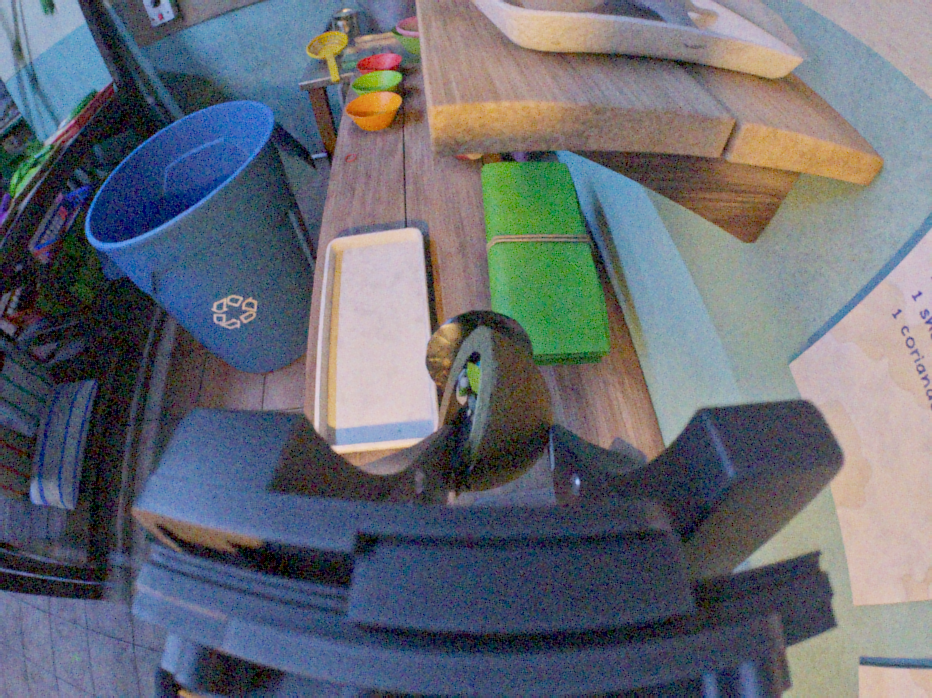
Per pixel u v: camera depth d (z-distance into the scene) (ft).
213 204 2.511
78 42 3.146
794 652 0.677
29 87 3.132
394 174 2.326
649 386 1.658
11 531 3.025
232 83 5.000
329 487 0.169
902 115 0.359
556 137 0.436
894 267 0.476
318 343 1.680
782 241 0.792
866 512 0.539
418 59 3.401
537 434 0.480
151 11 3.265
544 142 0.442
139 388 4.469
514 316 1.433
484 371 0.484
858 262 0.568
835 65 0.466
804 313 0.754
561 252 1.551
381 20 3.796
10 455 3.026
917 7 0.210
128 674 2.618
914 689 0.254
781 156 0.449
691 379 1.317
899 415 0.476
